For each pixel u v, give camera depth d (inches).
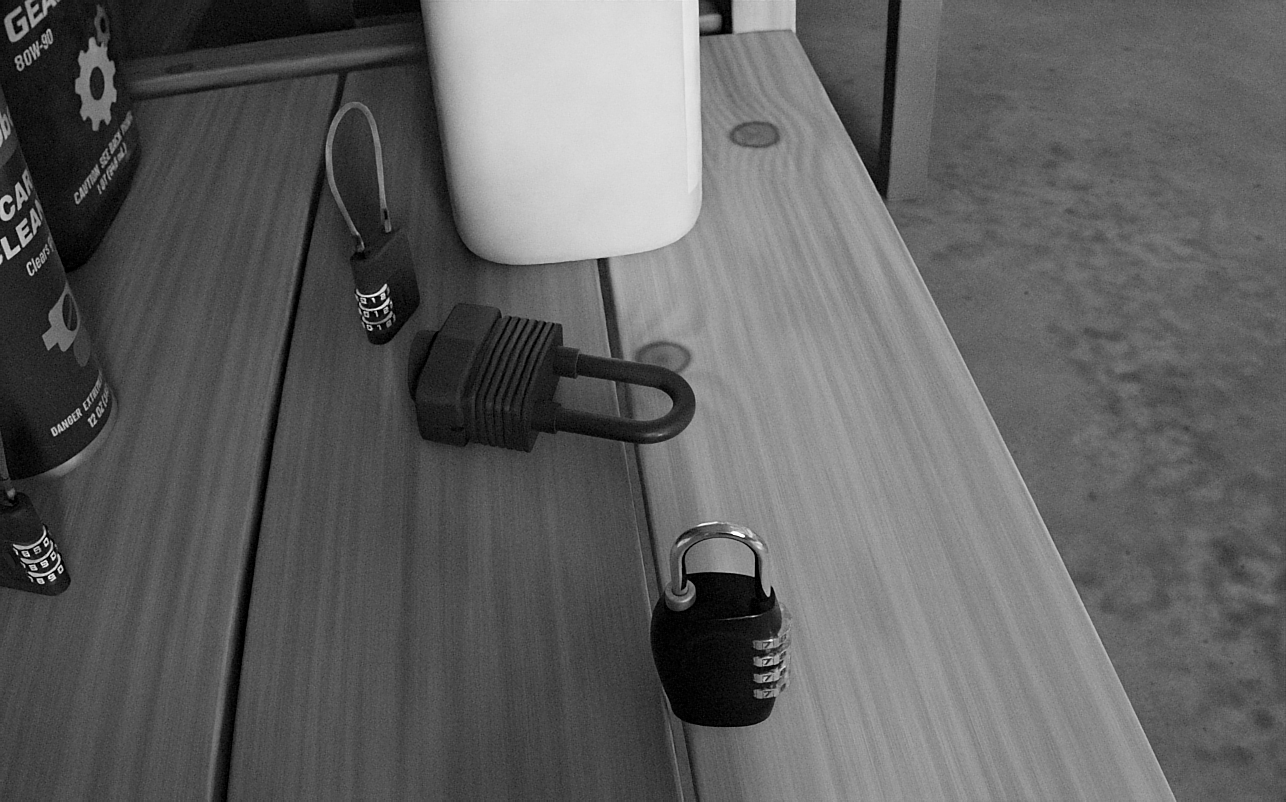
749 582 12.45
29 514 13.48
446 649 13.95
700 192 20.78
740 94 24.99
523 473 16.27
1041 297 36.36
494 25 17.12
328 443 16.65
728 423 17.11
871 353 18.37
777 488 16.13
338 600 14.46
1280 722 24.54
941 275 37.15
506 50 17.39
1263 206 40.92
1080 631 14.30
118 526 15.26
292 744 12.81
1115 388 33.11
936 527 15.62
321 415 17.10
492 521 15.57
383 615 14.31
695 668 12.56
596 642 14.10
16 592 14.26
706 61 26.24
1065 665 13.90
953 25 52.12
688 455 16.60
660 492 16.04
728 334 18.68
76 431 15.95
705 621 12.06
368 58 27.06
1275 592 27.39
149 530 15.23
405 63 27.34
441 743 12.93
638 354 18.28
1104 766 12.82
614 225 19.63
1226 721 24.61
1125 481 30.28
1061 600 14.67
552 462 16.45
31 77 17.59
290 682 13.46
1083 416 32.19
